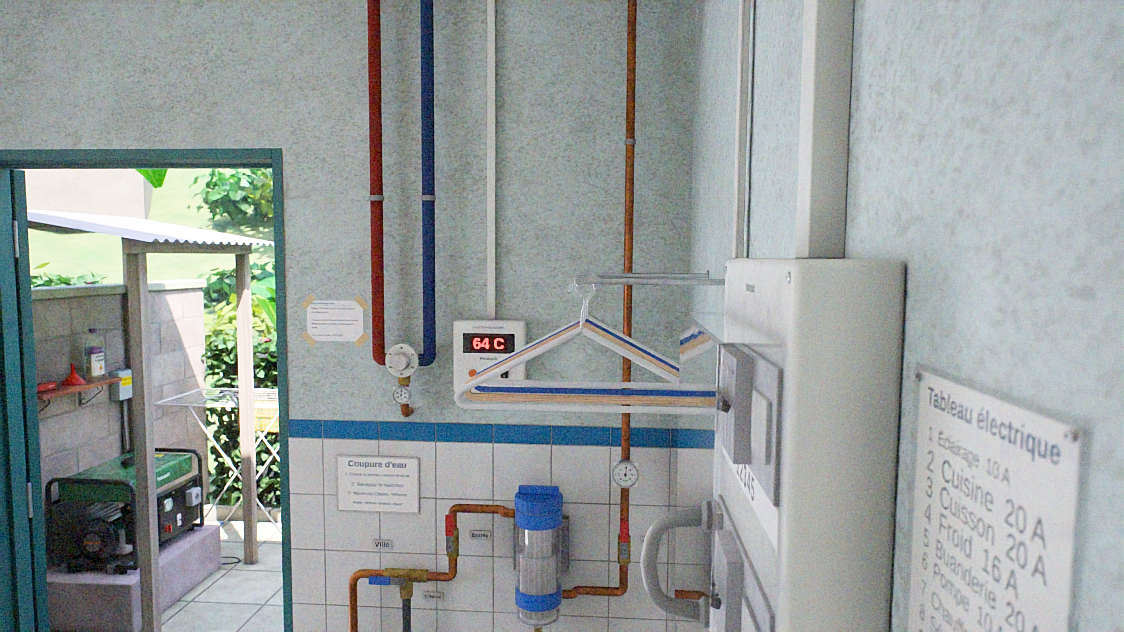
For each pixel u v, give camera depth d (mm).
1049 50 312
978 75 374
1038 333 318
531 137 1825
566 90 1809
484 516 1909
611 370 1858
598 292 1844
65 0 1890
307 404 1929
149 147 1905
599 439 1868
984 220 366
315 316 1906
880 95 513
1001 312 348
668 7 1774
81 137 1917
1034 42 324
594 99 1805
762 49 938
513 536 1907
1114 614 267
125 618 3533
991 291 358
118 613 3534
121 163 1992
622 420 1792
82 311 3958
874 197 522
